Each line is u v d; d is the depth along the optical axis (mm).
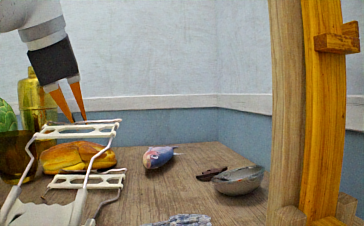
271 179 164
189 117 650
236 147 539
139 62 614
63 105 384
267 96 381
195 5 626
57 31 306
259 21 397
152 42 615
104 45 593
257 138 434
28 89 437
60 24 308
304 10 134
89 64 590
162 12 612
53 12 291
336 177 143
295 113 148
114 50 599
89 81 594
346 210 142
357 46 123
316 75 133
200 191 321
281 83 149
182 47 631
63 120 589
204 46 641
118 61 603
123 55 604
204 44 641
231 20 526
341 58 136
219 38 619
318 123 136
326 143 138
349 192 211
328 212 145
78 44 580
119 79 608
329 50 125
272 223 150
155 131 637
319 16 130
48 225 174
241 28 476
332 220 138
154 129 636
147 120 630
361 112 193
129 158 501
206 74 649
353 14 195
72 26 572
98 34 587
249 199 286
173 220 215
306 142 143
